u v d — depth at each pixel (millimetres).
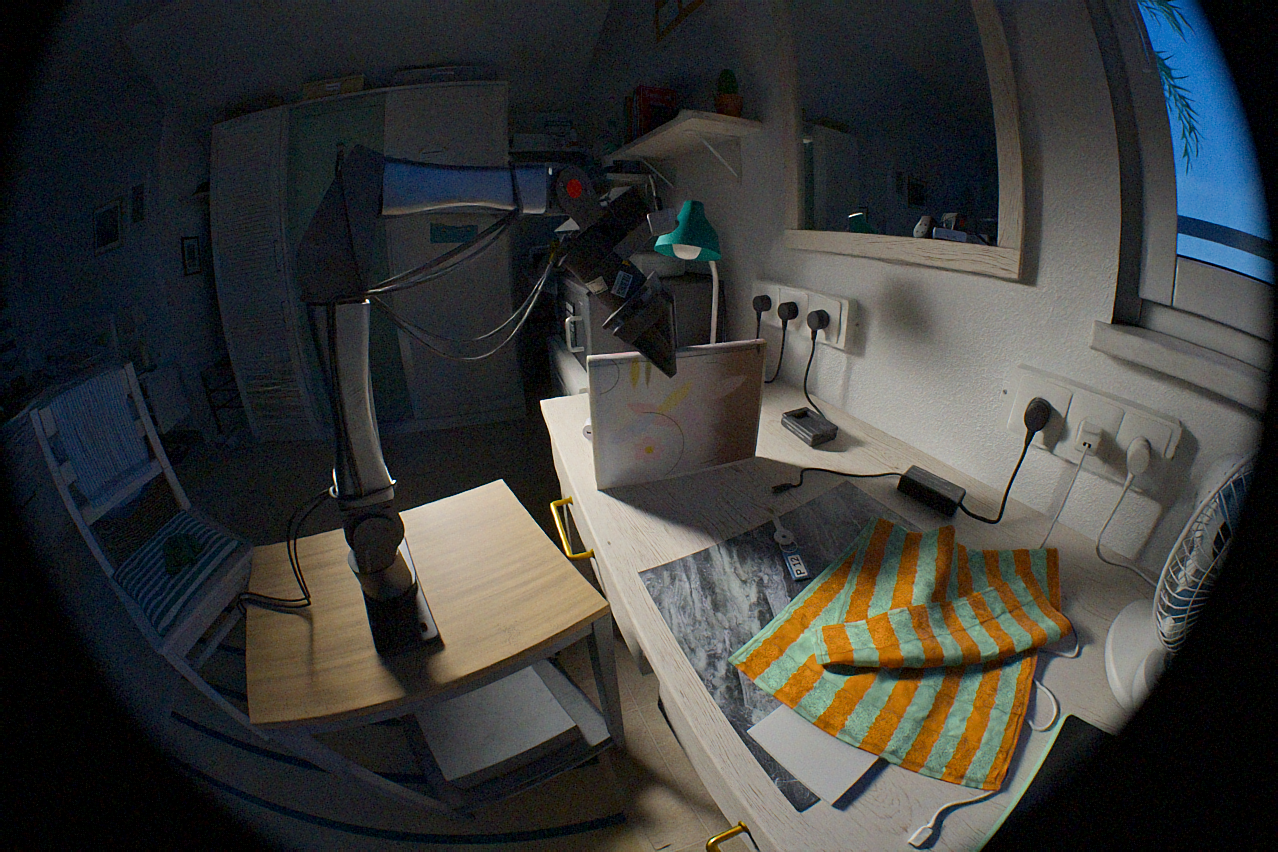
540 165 372
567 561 397
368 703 165
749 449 539
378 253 1733
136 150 816
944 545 268
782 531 387
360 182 243
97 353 699
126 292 947
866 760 101
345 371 258
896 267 544
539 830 243
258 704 97
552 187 386
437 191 298
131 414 387
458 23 1510
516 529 448
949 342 457
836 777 96
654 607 303
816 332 673
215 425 1501
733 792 110
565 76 2112
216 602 323
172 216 1159
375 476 280
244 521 944
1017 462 328
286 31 1069
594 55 1934
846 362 669
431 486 1492
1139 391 153
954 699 116
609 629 344
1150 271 147
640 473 505
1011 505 309
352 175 237
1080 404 228
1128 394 170
